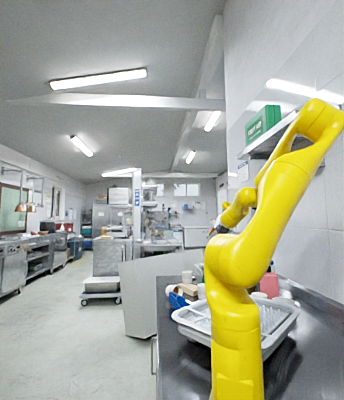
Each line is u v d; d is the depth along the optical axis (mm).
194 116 4320
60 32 2247
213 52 2638
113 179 9816
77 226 8586
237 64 1987
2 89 2866
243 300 425
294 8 1175
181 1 2196
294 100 1165
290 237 1198
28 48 2351
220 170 8839
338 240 883
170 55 2908
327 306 893
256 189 783
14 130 3924
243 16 1854
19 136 4175
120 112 4106
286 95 1236
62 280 4627
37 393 1645
